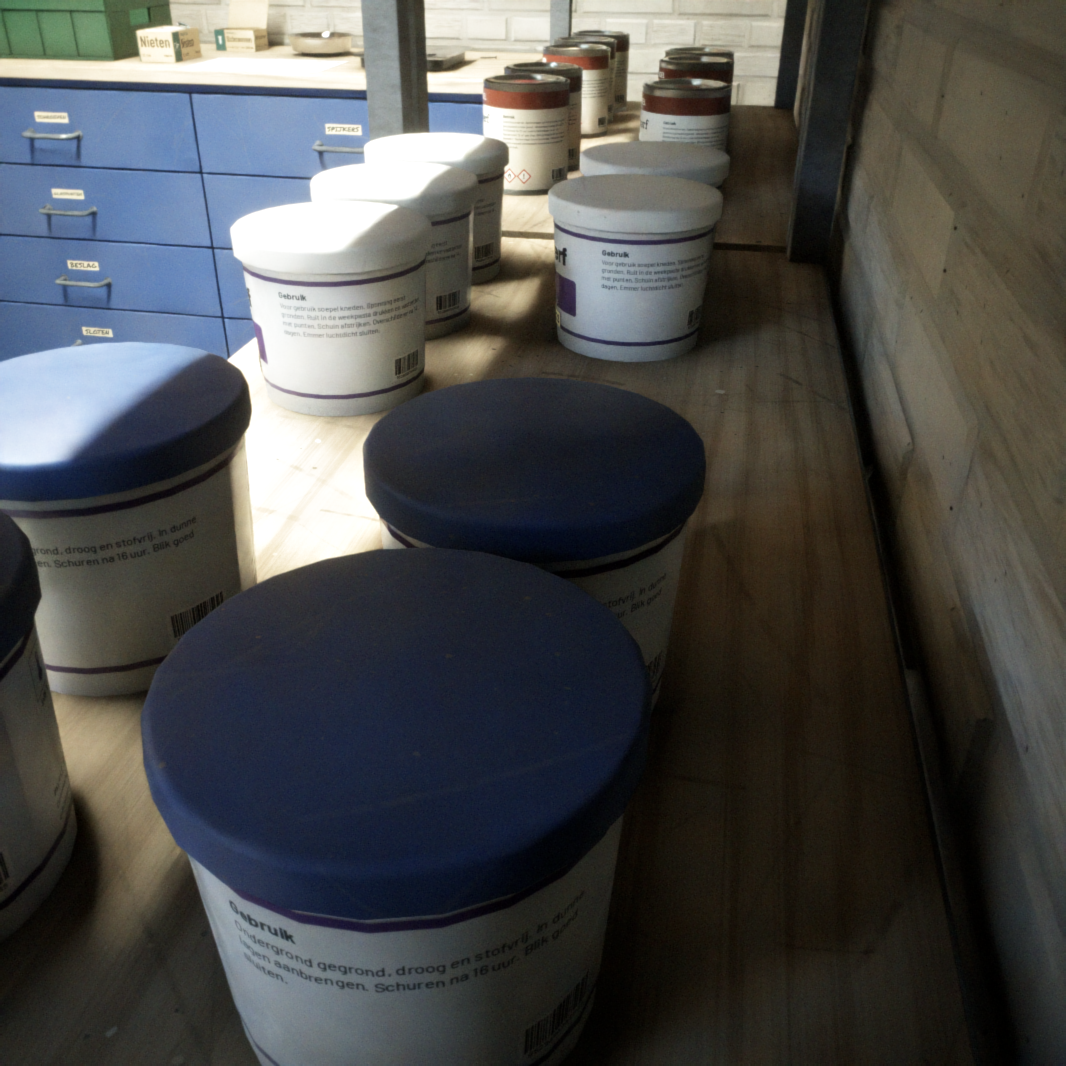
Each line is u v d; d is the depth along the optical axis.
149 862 0.338
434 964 0.222
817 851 0.344
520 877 0.211
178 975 0.301
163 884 0.330
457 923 0.217
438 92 1.985
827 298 0.867
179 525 0.387
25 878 0.312
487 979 0.232
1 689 0.285
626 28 2.354
